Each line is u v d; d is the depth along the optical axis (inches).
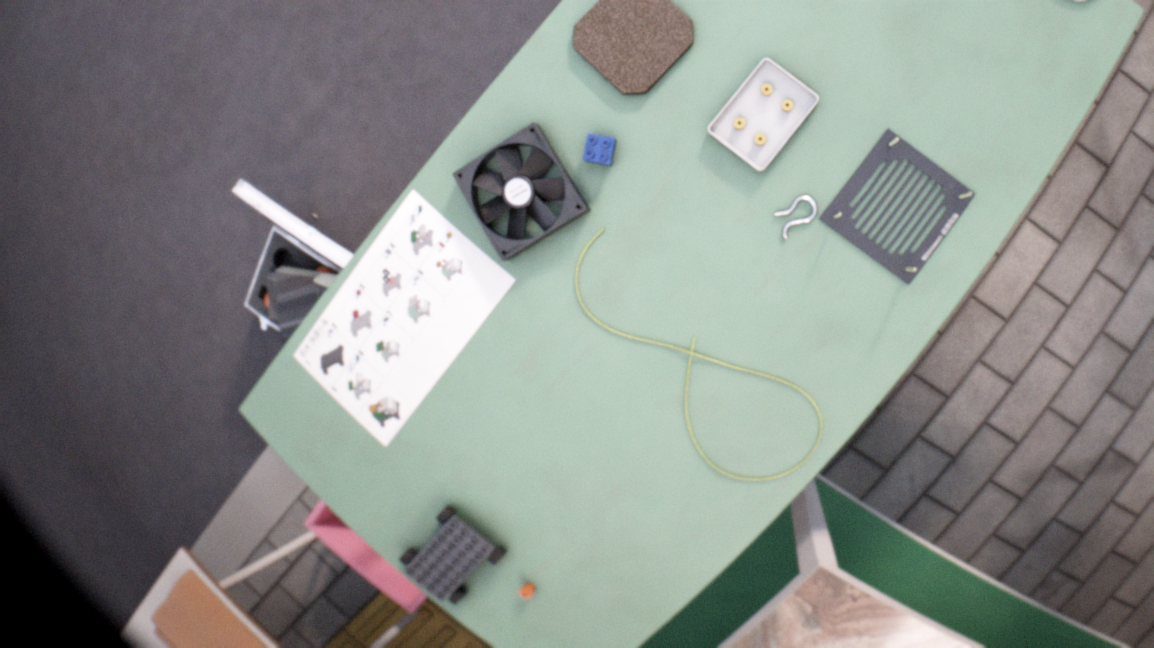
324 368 33.33
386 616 51.83
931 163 35.65
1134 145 63.70
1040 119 36.13
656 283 34.58
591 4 38.61
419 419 32.63
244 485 55.64
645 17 37.92
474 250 35.17
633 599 29.63
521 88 37.48
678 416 32.65
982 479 55.61
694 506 31.23
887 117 36.49
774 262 34.71
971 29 37.59
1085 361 58.24
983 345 59.35
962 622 44.01
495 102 37.31
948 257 34.42
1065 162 63.65
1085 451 55.61
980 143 35.93
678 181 35.96
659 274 34.70
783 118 36.51
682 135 36.59
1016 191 35.17
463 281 34.73
